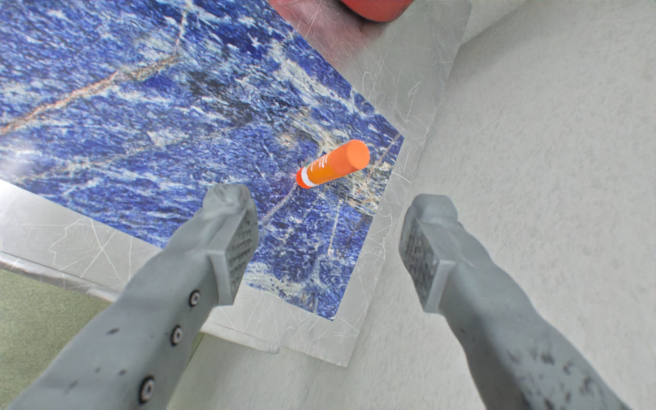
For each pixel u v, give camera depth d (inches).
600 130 8.90
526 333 2.02
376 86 11.75
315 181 8.09
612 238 7.15
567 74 11.19
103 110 6.37
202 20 7.86
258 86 8.62
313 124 9.64
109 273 6.16
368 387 10.70
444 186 13.50
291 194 8.87
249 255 3.83
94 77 6.34
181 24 7.52
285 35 9.38
